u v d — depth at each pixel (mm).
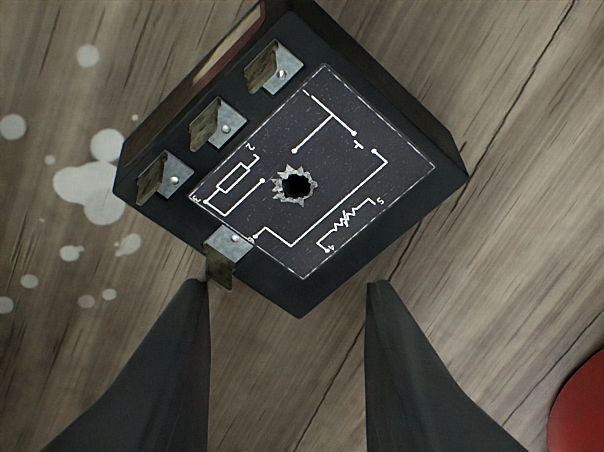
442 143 169
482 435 78
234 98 152
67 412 222
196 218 167
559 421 235
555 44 174
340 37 159
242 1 160
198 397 97
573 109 184
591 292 219
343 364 224
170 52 165
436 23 168
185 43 164
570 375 238
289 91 153
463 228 201
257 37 147
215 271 167
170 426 81
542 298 218
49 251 190
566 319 224
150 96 170
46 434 226
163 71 167
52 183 179
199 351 98
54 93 167
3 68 163
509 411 244
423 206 172
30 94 166
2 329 202
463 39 171
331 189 167
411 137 162
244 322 210
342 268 179
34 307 199
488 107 181
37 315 201
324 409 234
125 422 77
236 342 214
